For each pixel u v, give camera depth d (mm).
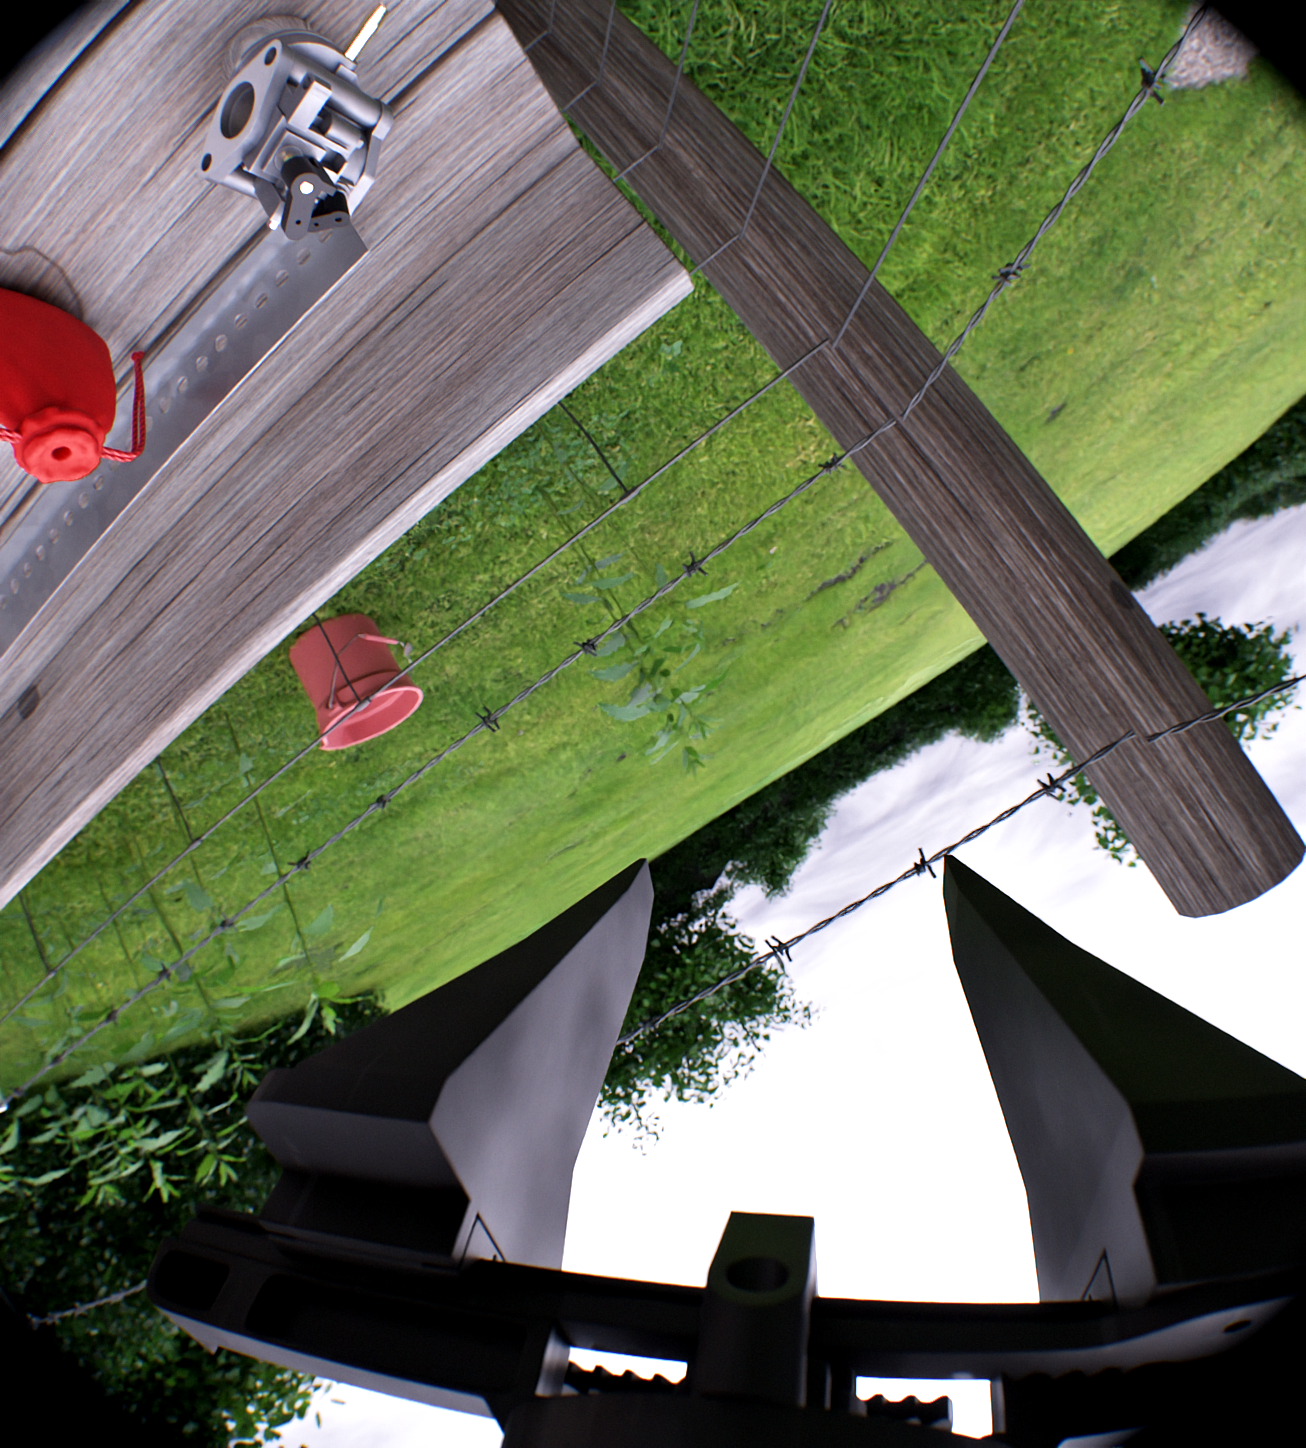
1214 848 502
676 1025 37819
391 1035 101
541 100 372
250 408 446
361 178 296
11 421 275
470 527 2262
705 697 6872
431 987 26159
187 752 2450
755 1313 63
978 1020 127
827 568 5195
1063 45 1669
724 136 642
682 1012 37645
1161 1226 66
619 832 14320
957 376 593
